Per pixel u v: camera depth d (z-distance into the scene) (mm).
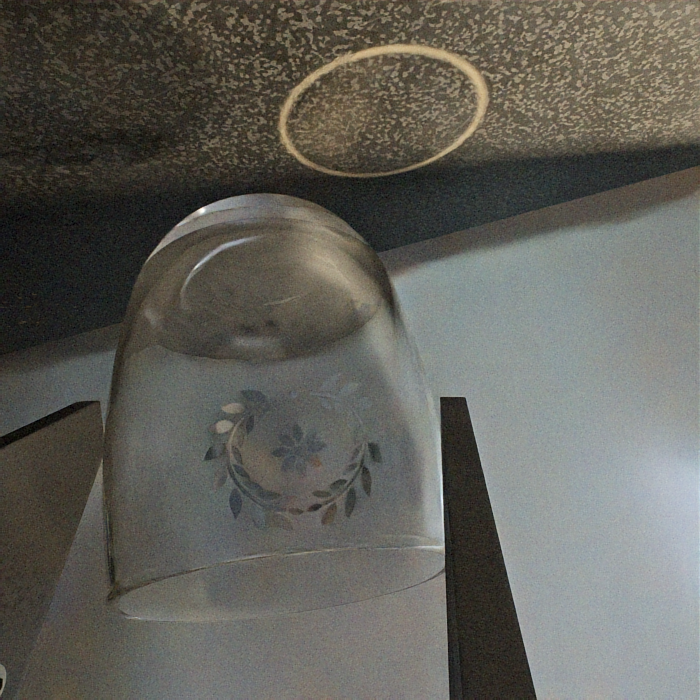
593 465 275
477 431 298
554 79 170
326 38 144
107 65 145
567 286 295
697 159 227
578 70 167
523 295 303
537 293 300
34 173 185
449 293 318
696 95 186
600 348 283
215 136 177
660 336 274
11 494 89
